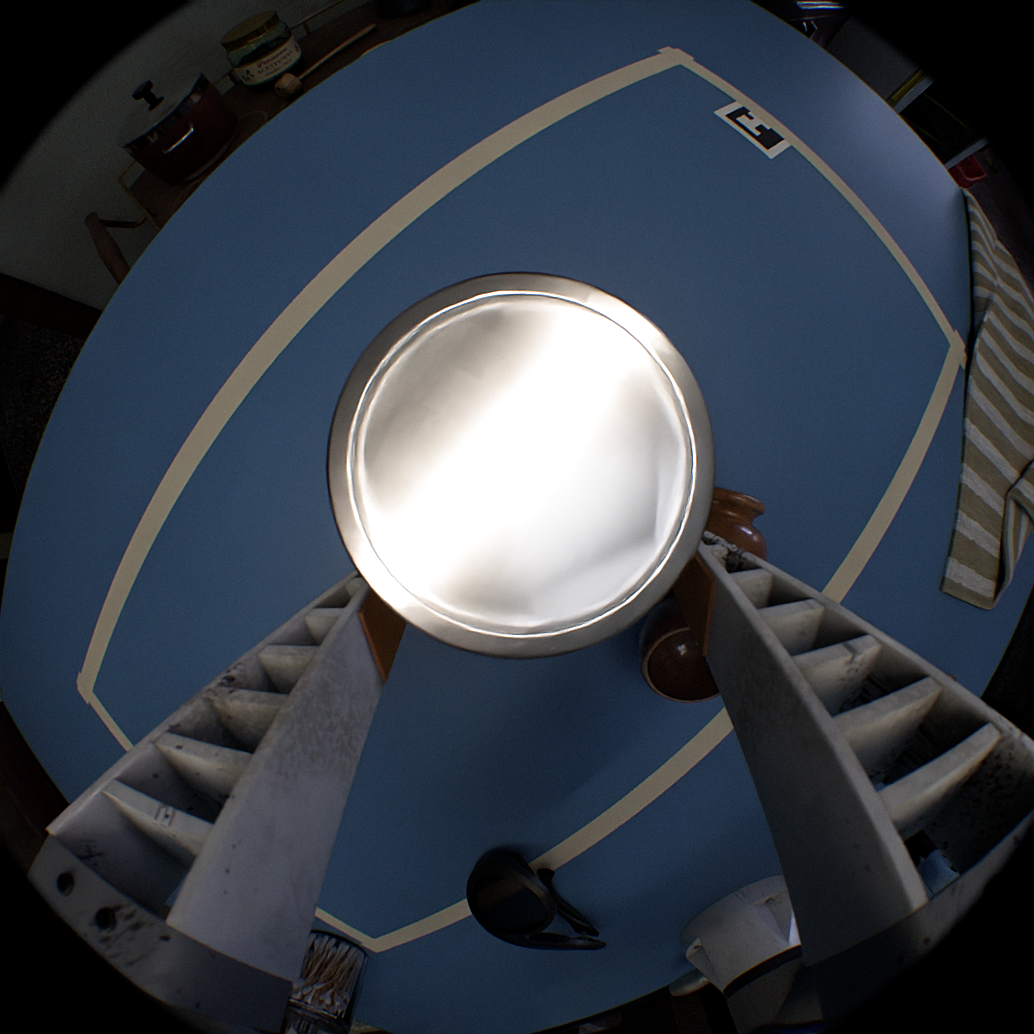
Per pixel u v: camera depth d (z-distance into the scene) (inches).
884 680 2.13
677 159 7.94
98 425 8.44
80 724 9.16
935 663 8.82
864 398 8.32
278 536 8.61
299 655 3.11
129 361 8.33
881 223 7.89
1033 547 8.55
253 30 8.58
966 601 8.52
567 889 9.26
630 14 7.35
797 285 8.15
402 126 7.91
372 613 3.98
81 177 10.91
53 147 6.93
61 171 9.00
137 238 19.71
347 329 8.32
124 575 8.71
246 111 13.81
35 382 40.92
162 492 8.55
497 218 8.13
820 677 2.27
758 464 8.46
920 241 7.87
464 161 8.00
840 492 8.49
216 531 8.62
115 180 13.75
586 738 8.88
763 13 6.95
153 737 2.08
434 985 9.84
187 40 8.29
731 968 6.73
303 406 8.43
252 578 8.68
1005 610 8.72
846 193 7.84
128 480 8.55
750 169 7.91
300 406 8.43
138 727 9.06
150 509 8.58
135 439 8.47
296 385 8.40
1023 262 36.91
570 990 9.84
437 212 8.12
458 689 8.81
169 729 2.22
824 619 2.76
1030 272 36.98
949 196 7.55
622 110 7.83
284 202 8.06
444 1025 10.29
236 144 14.03
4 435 41.52
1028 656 43.83
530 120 7.89
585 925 8.67
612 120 7.87
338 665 3.23
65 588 8.79
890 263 8.00
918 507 8.49
